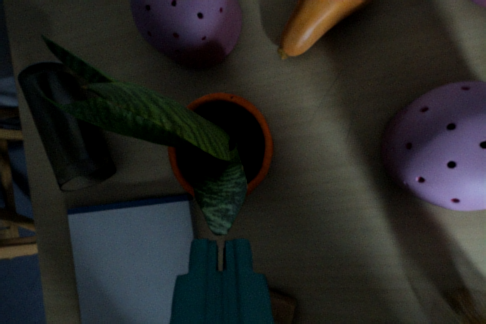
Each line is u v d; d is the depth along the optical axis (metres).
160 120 0.151
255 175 0.277
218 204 0.187
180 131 0.163
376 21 0.307
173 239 0.368
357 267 0.319
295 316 0.339
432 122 0.220
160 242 0.373
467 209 0.231
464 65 0.287
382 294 0.312
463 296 0.292
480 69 0.283
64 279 0.433
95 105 0.216
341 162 0.321
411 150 0.231
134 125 0.236
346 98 0.318
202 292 0.100
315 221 0.330
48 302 0.442
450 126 0.291
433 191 0.229
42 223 0.442
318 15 0.284
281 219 0.341
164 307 0.374
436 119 0.219
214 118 0.291
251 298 0.099
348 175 0.319
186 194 0.361
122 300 0.391
